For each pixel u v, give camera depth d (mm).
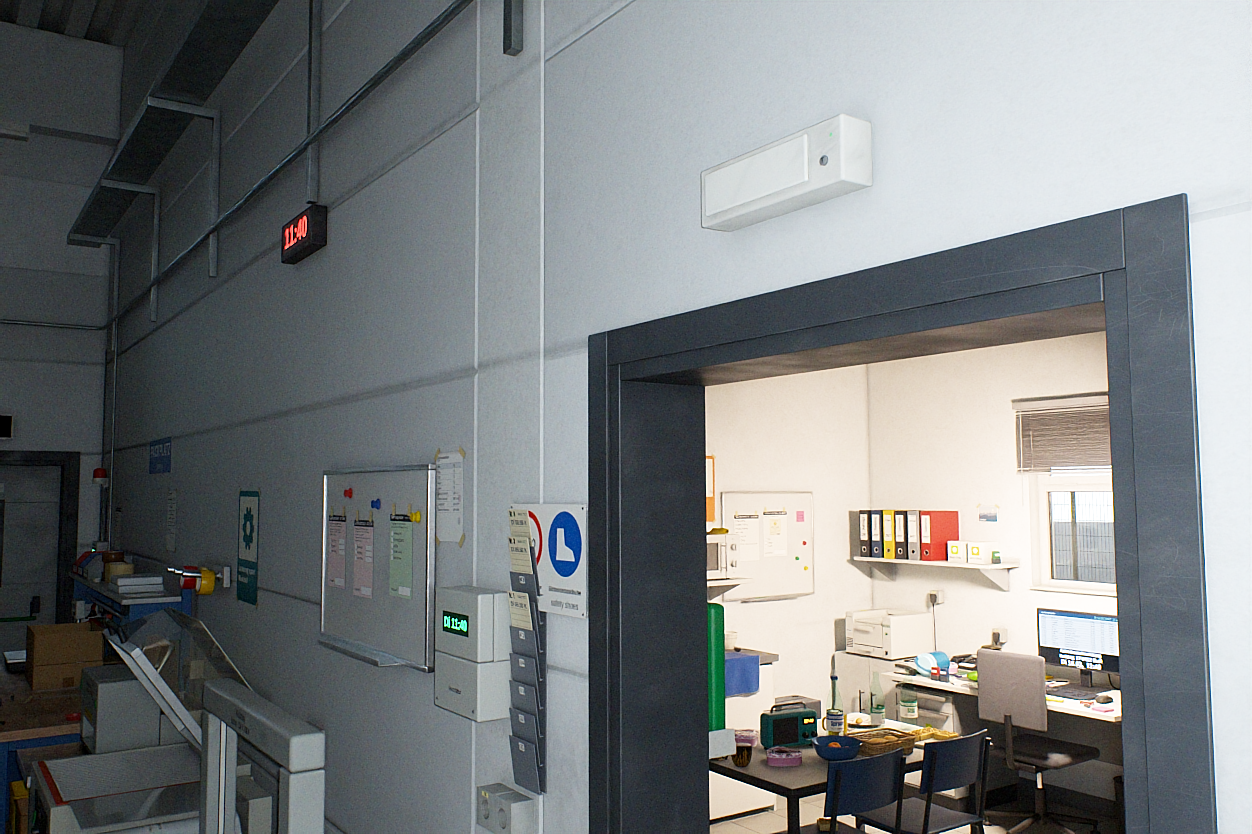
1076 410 6100
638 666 1858
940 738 4592
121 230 6880
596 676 1884
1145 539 1052
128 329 6477
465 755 2331
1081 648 5776
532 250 2166
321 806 2282
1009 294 1205
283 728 2339
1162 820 1026
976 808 4518
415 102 2729
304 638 3322
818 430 7193
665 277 1770
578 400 1989
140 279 6182
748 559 6733
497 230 2303
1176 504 1027
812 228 1479
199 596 4570
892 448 7279
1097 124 1122
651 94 1827
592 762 1884
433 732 2478
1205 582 1006
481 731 2271
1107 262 1098
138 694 3910
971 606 6683
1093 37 1130
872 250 1383
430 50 2660
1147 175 1074
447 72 2565
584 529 1938
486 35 2390
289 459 3535
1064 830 5394
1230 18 1011
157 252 5715
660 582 1898
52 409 7021
